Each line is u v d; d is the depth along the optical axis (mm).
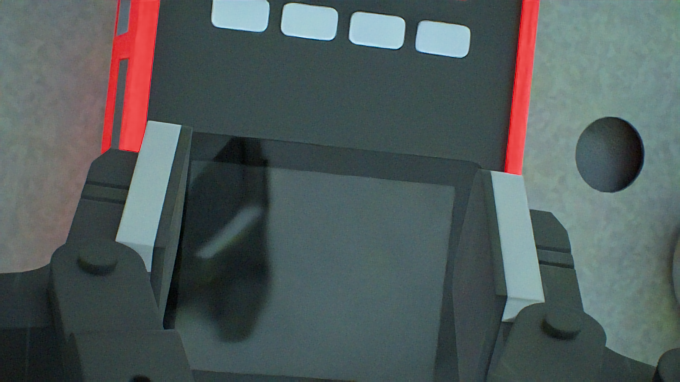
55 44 352
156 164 215
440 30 329
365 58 326
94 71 355
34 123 352
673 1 392
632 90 391
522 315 194
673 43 393
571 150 387
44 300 189
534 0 333
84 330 177
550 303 198
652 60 392
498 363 185
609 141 397
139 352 167
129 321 180
